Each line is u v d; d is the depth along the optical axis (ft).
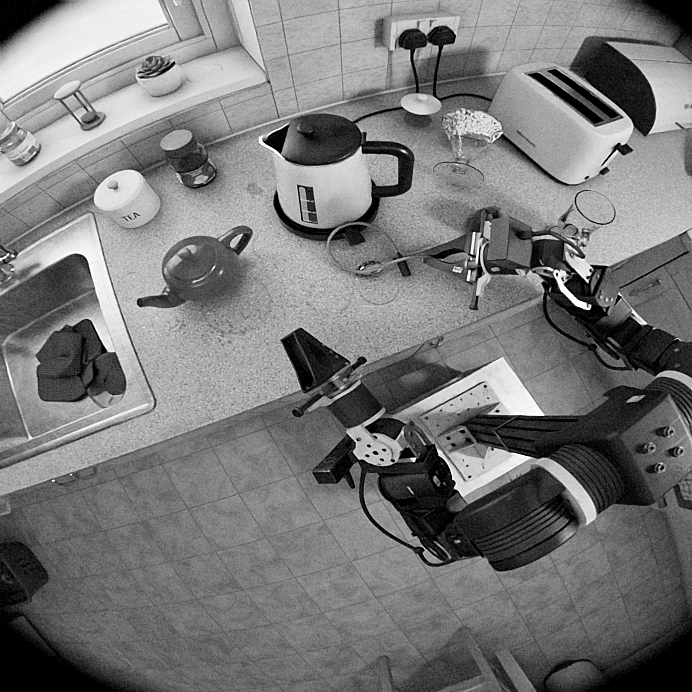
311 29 1.828
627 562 4.478
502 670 3.988
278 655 4.249
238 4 1.640
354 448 1.806
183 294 2.084
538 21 2.101
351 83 2.483
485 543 1.163
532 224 2.427
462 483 3.433
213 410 2.195
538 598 4.422
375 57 2.259
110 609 4.365
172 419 2.183
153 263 2.396
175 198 2.501
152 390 2.221
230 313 2.316
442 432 3.510
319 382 1.657
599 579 4.439
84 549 4.620
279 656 4.243
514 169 2.526
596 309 1.861
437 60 2.258
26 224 2.399
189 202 2.490
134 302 2.341
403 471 1.721
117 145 2.182
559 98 1.957
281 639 4.332
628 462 1.086
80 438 2.150
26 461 2.109
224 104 2.260
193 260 1.989
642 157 2.587
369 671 4.163
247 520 4.794
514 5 1.890
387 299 2.323
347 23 1.852
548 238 1.718
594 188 2.500
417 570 4.609
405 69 2.476
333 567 4.636
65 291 2.780
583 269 1.714
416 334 2.278
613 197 2.485
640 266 3.332
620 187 2.508
